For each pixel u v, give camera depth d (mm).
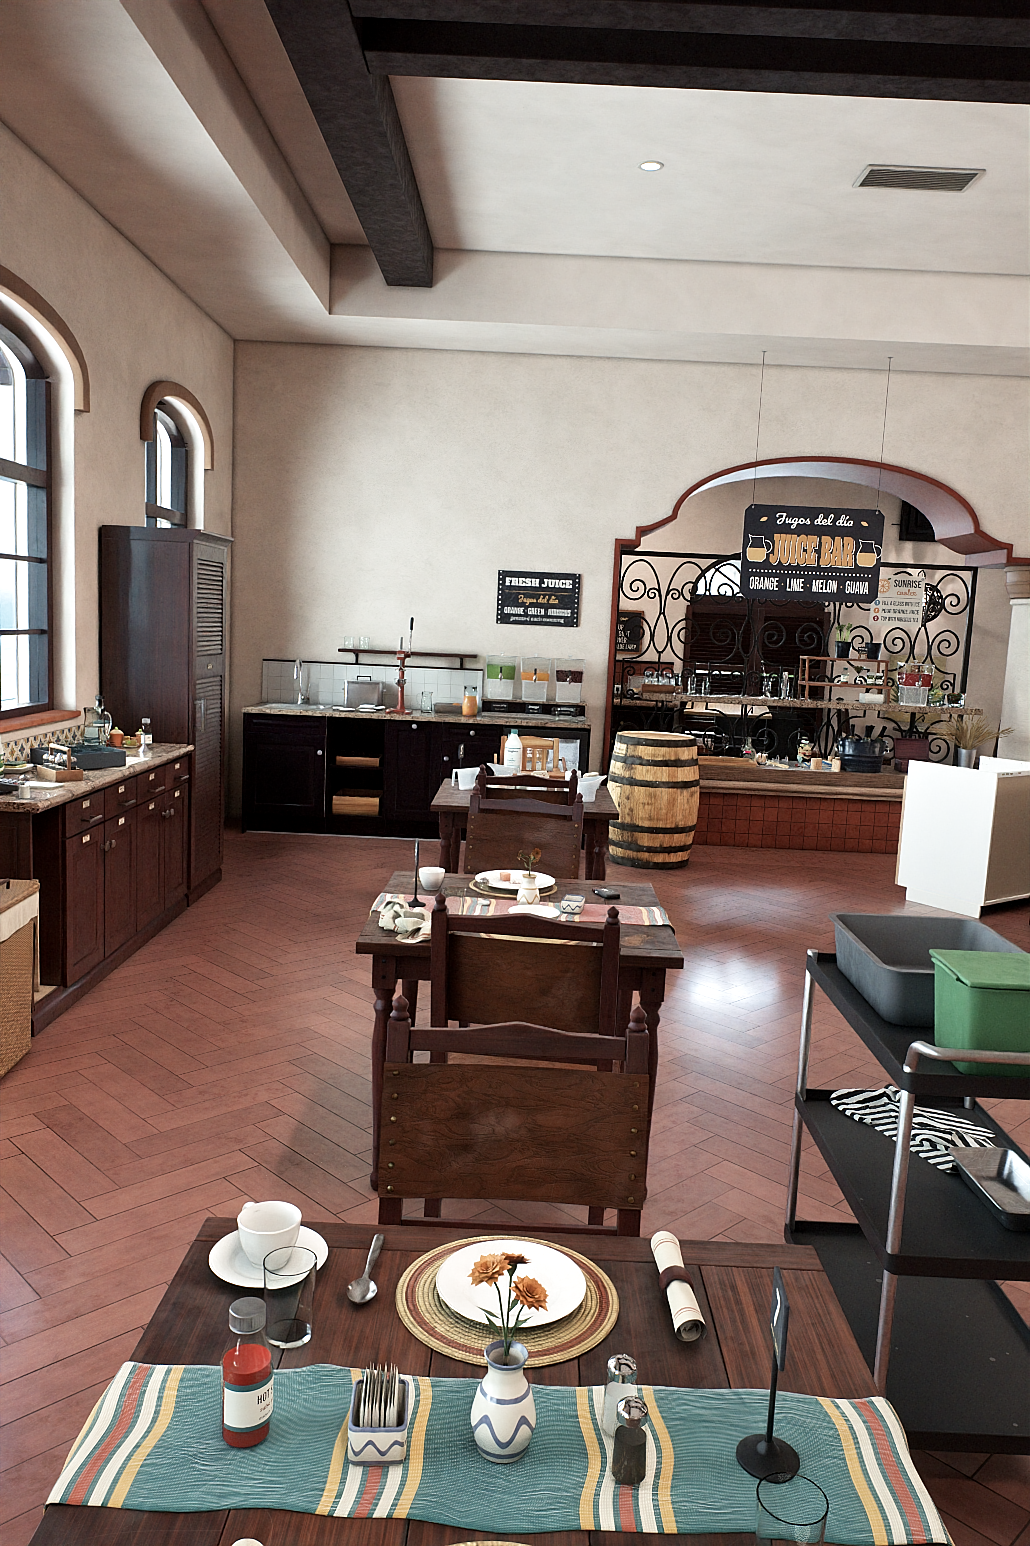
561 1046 1964
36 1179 3269
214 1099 3853
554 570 8662
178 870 6019
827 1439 1287
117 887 5117
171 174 5244
